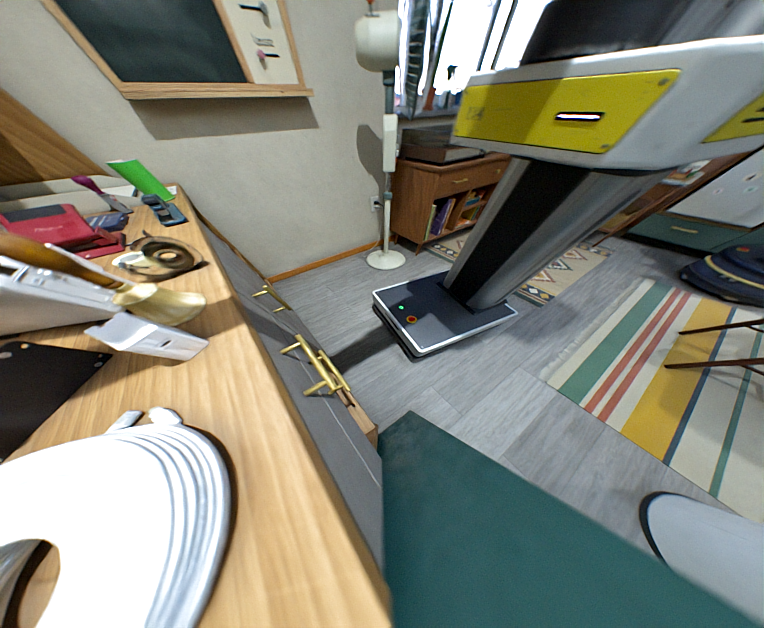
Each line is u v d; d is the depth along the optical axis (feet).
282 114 2.394
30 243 0.478
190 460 0.401
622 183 1.100
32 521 0.318
